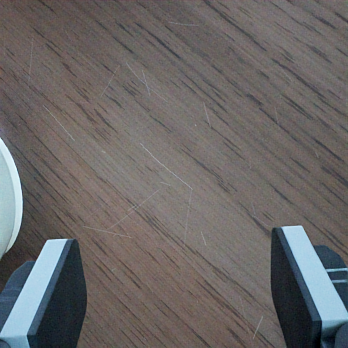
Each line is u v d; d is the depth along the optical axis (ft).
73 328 0.346
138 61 0.646
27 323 0.272
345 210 0.536
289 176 0.564
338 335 0.241
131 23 0.642
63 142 0.738
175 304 0.676
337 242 0.546
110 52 0.667
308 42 0.529
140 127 0.660
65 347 0.321
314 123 0.539
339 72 0.517
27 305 0.288
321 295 0.278
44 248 0.353
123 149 0.681
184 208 0.644
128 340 0.732
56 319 0.305
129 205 0.691
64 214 0.760
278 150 0.566
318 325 0.259
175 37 0.612
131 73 0.654
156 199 0.665
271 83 0.558
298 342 0.297
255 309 0.613
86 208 0.734
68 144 0.733
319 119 0.536
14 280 0.338
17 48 0.758
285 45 0.542
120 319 0.734
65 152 0.739
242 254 0.611
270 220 0.584
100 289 0.745
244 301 0.619
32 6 0.728
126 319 0.728
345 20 0.506
